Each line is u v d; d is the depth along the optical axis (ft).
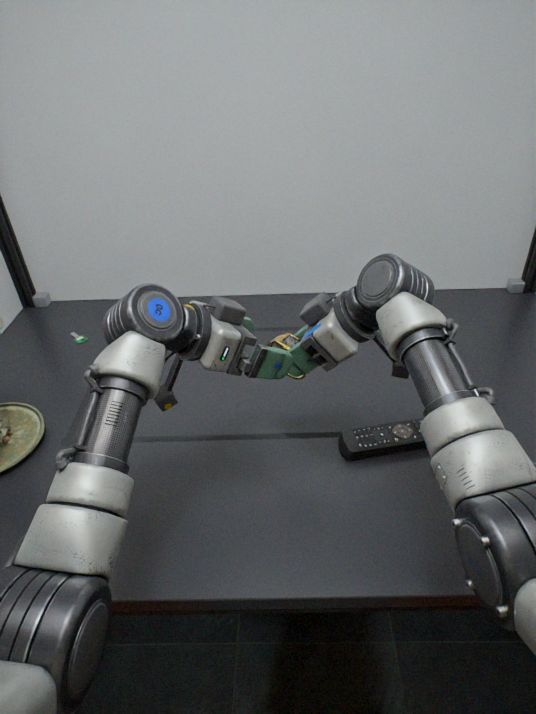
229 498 2.333
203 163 3.300
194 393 2.956
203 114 3.122
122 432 1.565
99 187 3.392
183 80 3.009
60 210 3.487
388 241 3.630
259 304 3.770
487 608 1.294
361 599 1.943
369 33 2.869
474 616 4.296
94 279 3.809
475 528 1.259
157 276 3.796
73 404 2.909
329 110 3.110
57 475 1.464
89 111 3.110
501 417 2.709
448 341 1.699
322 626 4.267
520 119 3.143
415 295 1.843
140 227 3.563
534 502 1.235
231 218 3.526
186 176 3.350
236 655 4.106
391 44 2.901
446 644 4.121
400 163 3.302
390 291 1.803
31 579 1.260
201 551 2.114
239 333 1.902
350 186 3.392
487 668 3.971
